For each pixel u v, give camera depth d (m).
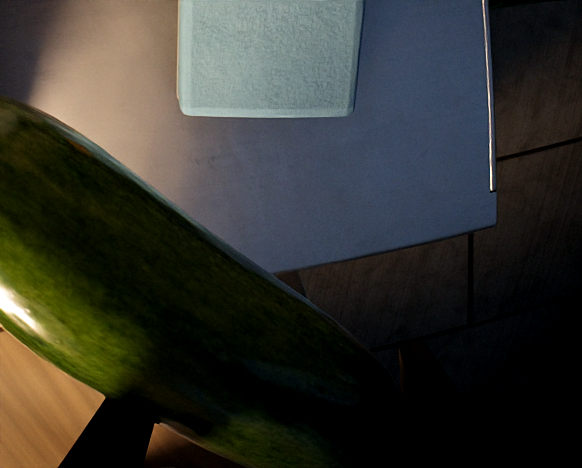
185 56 0.238
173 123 0.278
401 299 1.314
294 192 0.287
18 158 0.080
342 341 0.094
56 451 0.364
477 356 1.361
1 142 0.080
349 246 0.294
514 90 1.261
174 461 0.372
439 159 0.291
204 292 0.084
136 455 0.092
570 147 1.294
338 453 0.085
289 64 0.241
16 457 0.363
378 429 0.089
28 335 0.079
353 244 0.294
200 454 0.372
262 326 0.086
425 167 0.291
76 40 0.269
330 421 0.085
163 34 0.271
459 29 0.282
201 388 0.080
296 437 0.084
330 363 0.089
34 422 0.359
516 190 1.296
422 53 0.283
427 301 1.321
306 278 1.284
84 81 0.272
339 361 0.090
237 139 0.281
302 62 0.241
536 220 1.314
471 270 1.320
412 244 0.297
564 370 1.400
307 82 0.242
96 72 0.271
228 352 0.082
